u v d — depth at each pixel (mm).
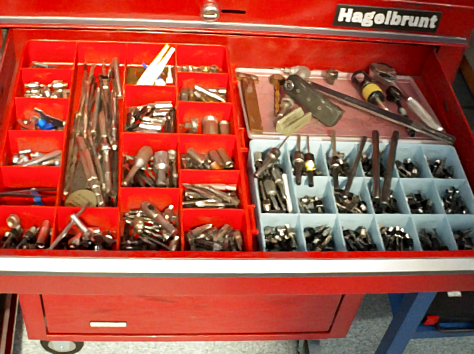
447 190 824
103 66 916
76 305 1373
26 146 809
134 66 951
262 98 938
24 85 886
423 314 1438
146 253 666
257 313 1445
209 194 774
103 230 753
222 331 1485
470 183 852
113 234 752
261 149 837
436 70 958
